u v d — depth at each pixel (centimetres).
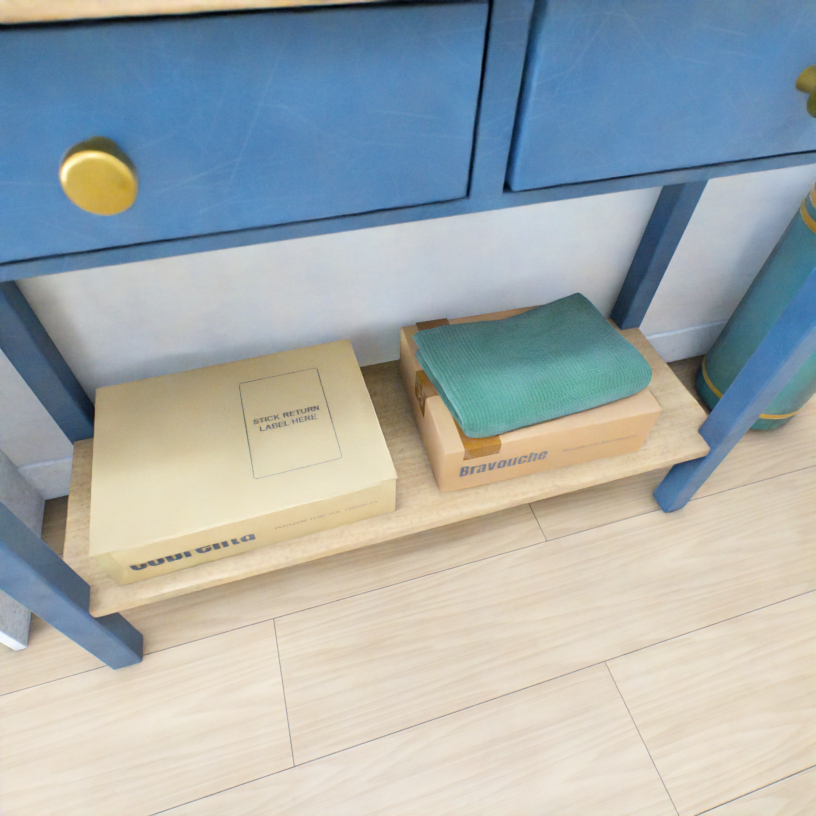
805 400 102.1
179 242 33.5
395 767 71.9
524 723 75.5
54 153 27.5
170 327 76.4
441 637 82.2
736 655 81.9
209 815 68.2
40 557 56.1
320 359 79.0
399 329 89.5
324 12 26.4
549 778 71.6
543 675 79.4
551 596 86.6
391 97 30.2
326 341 86.8
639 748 74.1
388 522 73.0
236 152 30.0
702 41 33.0
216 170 30.4
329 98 29.3
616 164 37.8
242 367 77.5
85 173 25.4
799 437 107.7
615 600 86.5
